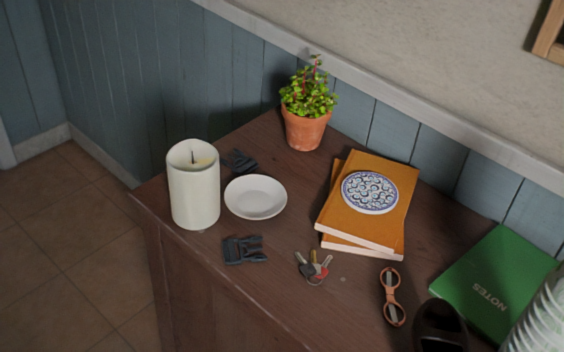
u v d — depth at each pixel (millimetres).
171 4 1330
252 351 933
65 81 2034
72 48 1853
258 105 1276
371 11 938
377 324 777
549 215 875
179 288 1038
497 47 811
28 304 1665
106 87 1809
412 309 800
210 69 1343
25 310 1649
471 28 826
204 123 1482
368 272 845
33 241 1848
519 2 759
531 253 883
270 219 915
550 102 794
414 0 871
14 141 2072
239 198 935
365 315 786
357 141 1102
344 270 845
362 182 942
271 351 878
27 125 2081
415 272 852
